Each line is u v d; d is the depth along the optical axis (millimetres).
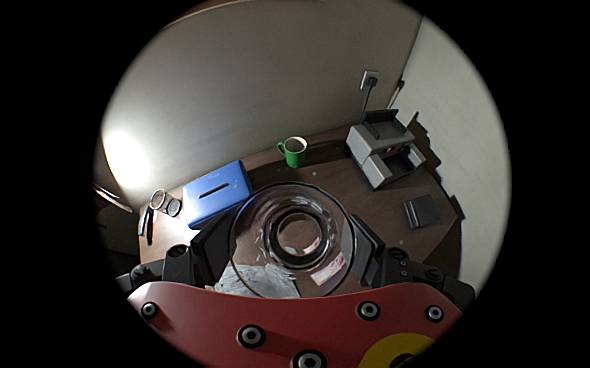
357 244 76
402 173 512
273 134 545
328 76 411
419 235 418
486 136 253
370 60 391
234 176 433
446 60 263
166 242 386
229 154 522
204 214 370
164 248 374
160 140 315
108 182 253
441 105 395
